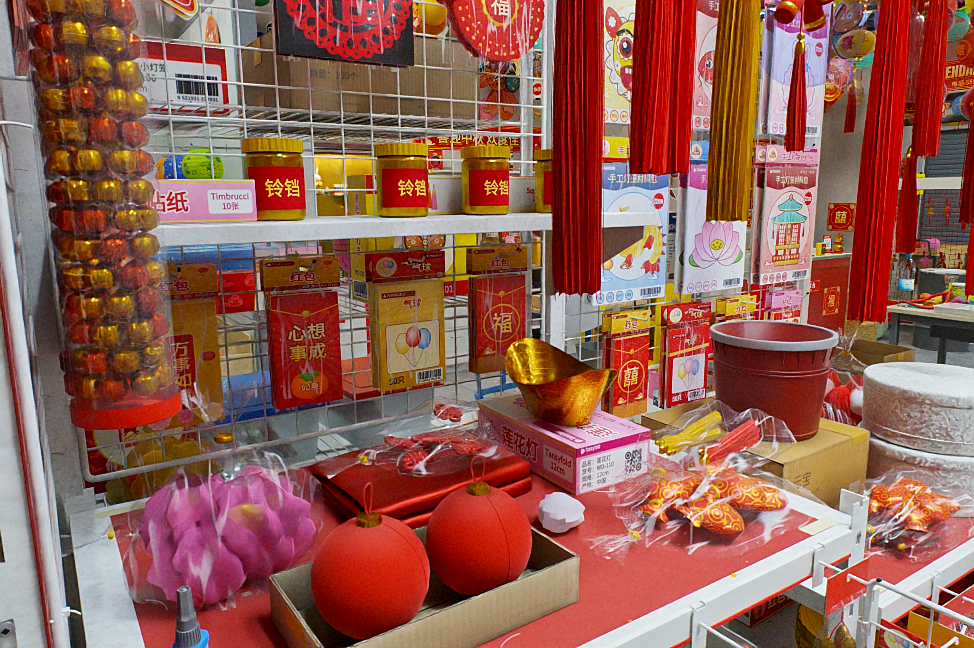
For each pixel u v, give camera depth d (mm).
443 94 1365
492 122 1287
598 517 884
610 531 847
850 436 1186
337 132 1490
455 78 1375
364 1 1018
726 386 1193
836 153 8407
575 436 981
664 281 1465
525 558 682
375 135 1572
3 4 819
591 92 581
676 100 644
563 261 610
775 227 1642
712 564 769
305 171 3506
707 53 1429
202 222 794
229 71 3343
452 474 908
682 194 1486
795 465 1092
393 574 599
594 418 1059
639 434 996
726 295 1657
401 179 932
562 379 962
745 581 736
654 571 756
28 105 847
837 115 8347
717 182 713
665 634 670
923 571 1010
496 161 1007
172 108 1140
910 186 2279
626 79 1319
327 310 1056
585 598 706
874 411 1249
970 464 1147
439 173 6129
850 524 860
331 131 1405
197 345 961
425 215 964
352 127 1141
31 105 850
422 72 1333
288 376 1041
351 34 1015
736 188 703
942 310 4080
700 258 1510
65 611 402
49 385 903
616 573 753
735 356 1159
